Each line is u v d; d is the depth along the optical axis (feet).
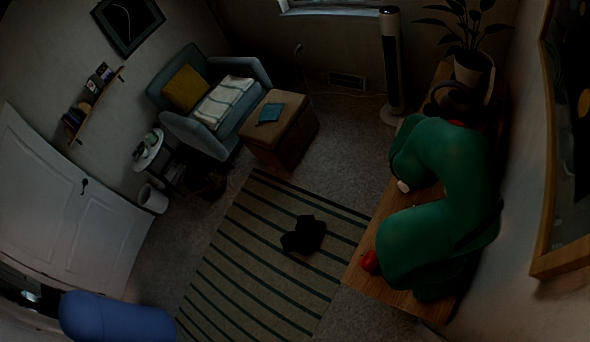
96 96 3.625
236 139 6.348
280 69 8.138
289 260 5.275
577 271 0.578
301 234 5.270
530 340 0.669
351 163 6.090
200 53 6.196
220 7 6.137
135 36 4.161
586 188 0.635
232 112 5.792
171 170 6.451
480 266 2.036
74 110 3.278
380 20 3.963
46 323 2.723
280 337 4.517
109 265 4.972
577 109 0.801
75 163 3.720
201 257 5.687
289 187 6.093
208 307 5.028
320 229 5.269
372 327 4.368
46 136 2.565
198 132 5.092
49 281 2.630
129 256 5.741
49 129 2.617
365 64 6.393
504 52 3.981
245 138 5.378
